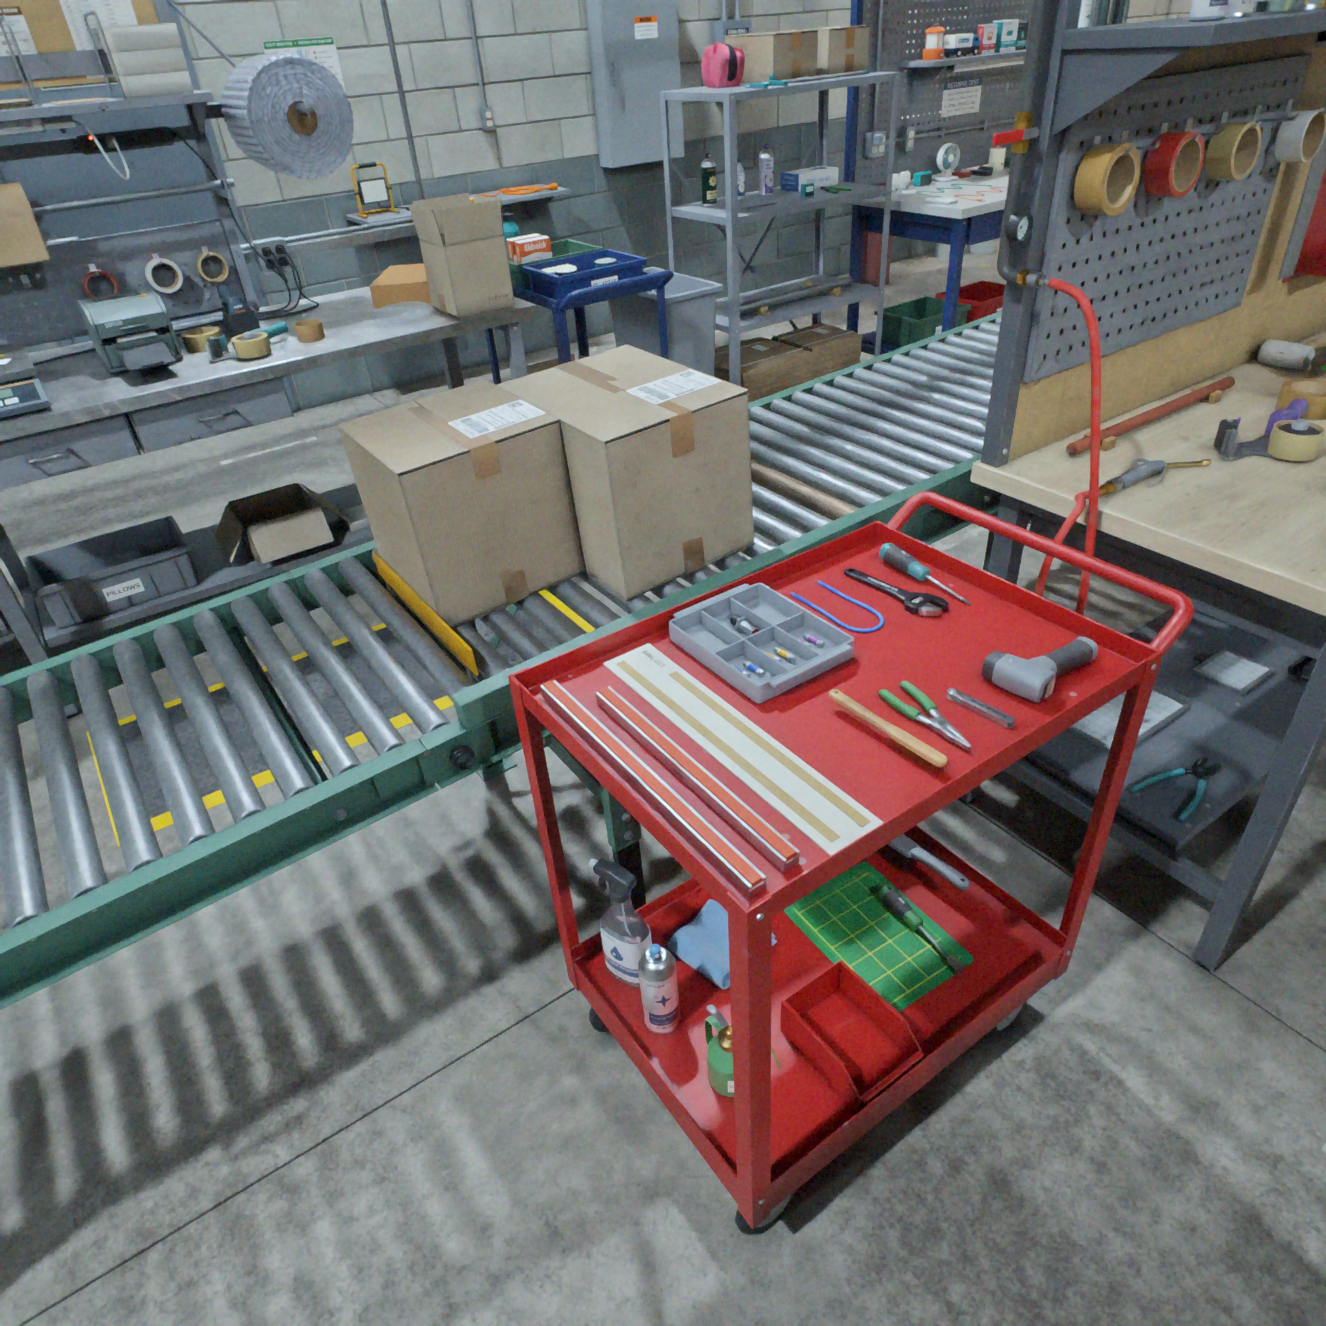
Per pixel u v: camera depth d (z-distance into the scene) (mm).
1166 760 2068
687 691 1347
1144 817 1931
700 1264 1490
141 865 1306
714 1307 1439
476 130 4991
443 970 1989
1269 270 2049
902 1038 1537
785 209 3824
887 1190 1565
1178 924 1969
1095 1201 1530
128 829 1360
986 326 2827
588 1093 1740
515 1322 1439
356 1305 1472
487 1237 1543
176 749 1516
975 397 2399
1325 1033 1747
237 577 3106
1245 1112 1635
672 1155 1635
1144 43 1295
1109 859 2128
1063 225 1556
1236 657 2350
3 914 2199
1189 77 1573
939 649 1402
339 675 1631
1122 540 1669
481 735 1520
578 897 2132
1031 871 2113
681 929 1753
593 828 2313
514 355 3143
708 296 3723
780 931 1774
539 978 1957
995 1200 1541
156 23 2740
